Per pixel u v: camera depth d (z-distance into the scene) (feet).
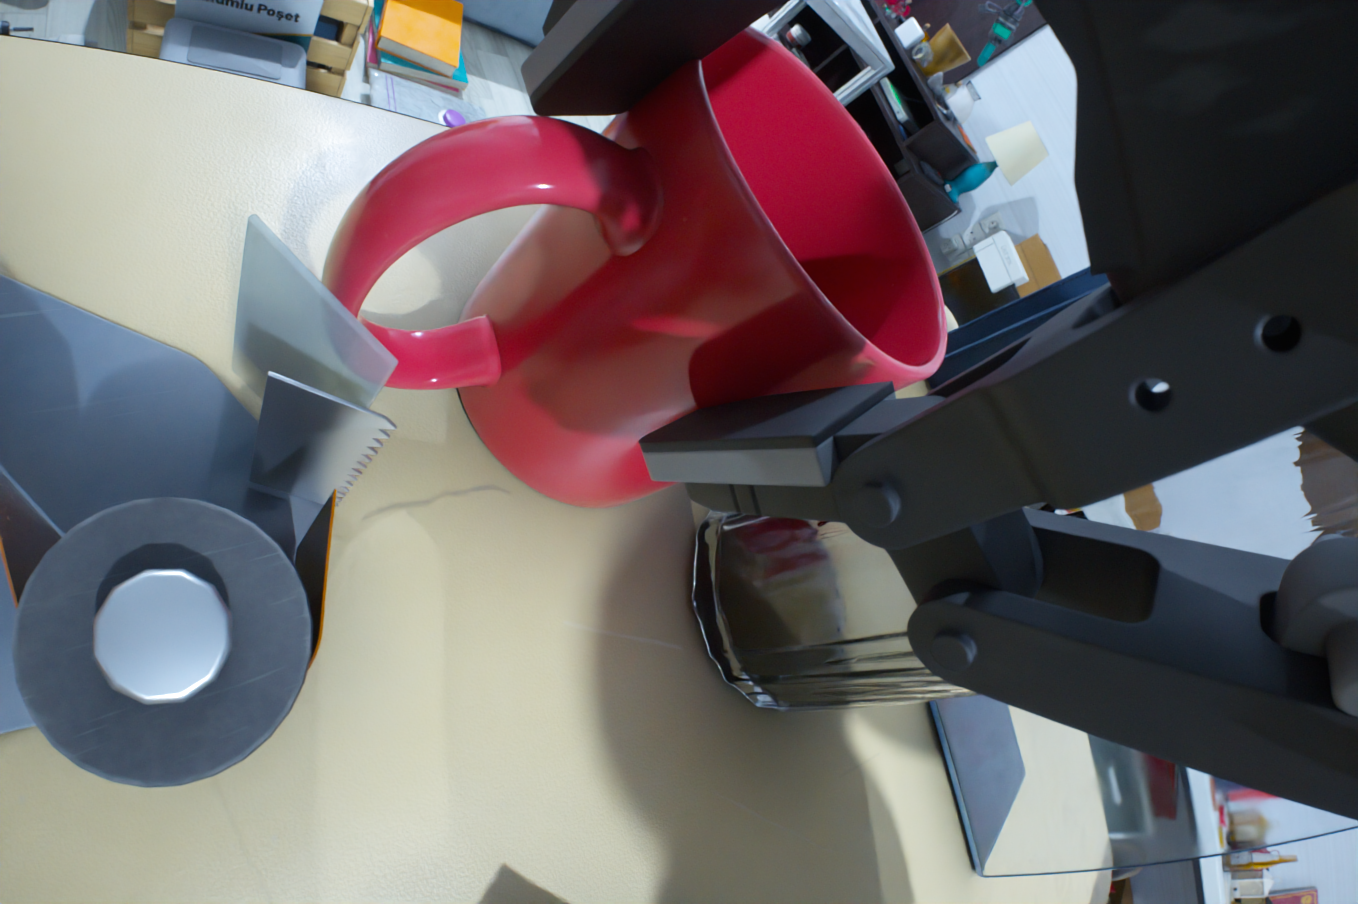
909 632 0.208
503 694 0.404
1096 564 0.206
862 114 7.120
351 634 0.347
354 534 0.369
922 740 0.772
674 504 0.589
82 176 0.293
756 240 0.250
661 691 0.501
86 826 0.210
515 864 0.363
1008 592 0.188
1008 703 0.186
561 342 0.351
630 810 0.439
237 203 0.372
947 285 5.879
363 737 0.329
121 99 0.320
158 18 2.010
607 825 0.420
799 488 0.245
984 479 0.166
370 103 3.153
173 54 1.845
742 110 0.413
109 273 0.297
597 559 0.502
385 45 3.126
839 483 0.207
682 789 0.479
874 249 0.455
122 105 0.320
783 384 0.309
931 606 0.197
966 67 6.411
